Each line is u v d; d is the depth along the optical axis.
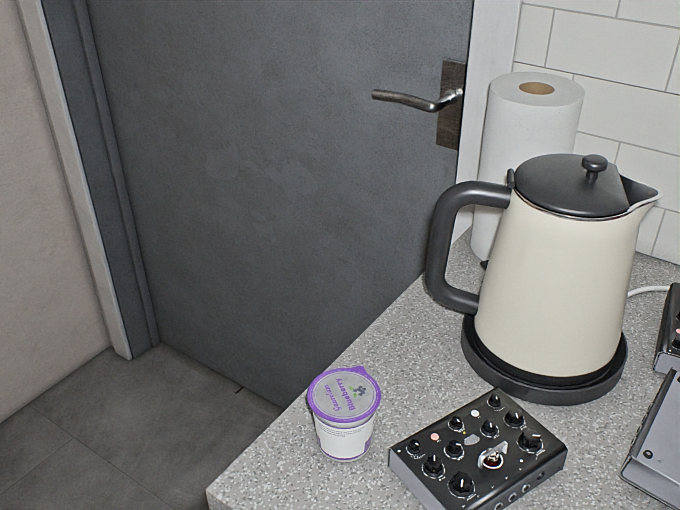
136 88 1.577
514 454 0.616
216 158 1.531
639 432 0.627
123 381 1.996
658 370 0.740
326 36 1.192
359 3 1.121
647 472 0.592
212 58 1.383
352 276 1.457
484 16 0.890
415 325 0.812
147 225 1.840
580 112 0.803
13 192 1.673
